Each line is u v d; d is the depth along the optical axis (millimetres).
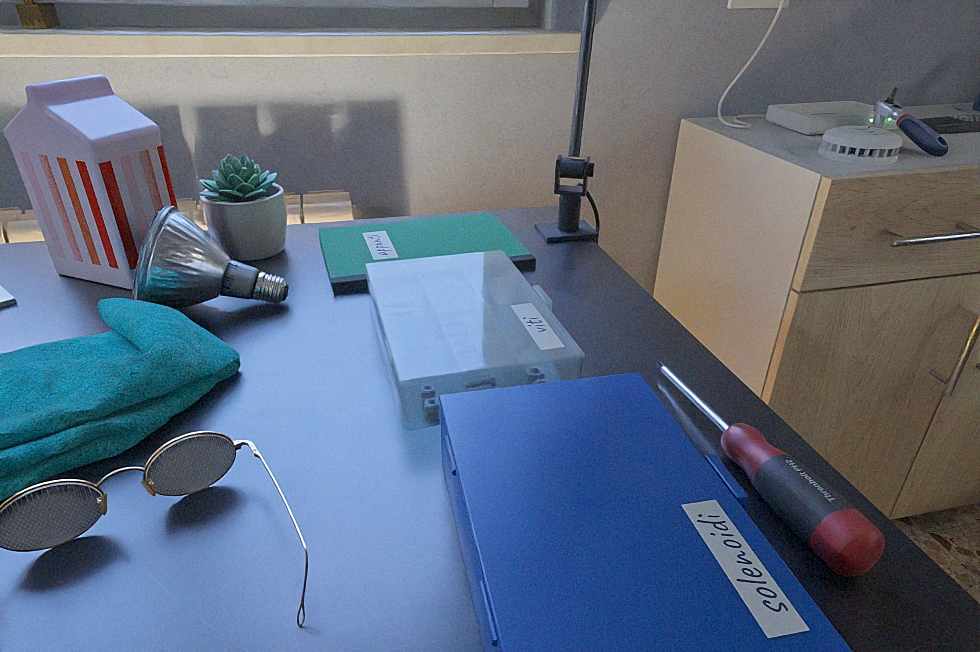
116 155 564
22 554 341
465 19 1106
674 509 304
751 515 369
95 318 563
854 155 924
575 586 266
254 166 661
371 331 548
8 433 376
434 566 334
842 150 940
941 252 976
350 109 1058
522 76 1102
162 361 427
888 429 1153
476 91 1095
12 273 640
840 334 1008
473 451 338
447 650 294
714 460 335
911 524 1393
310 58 1008
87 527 350
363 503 373
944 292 1019
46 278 631
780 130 1114
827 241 912
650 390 390
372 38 985
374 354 516
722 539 288
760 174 997
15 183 994
